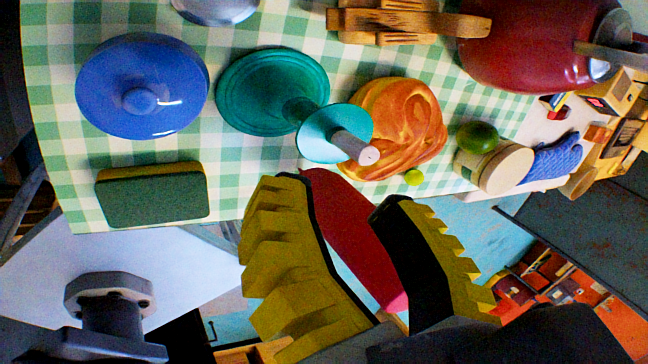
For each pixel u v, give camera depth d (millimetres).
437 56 312
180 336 1118
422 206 133
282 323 64
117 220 253
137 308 463
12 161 769
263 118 266
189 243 495
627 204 1631
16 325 820
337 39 258
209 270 560
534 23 213
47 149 212
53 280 419
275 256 75
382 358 54
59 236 378
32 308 434
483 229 2875
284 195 101
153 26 191
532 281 4427
